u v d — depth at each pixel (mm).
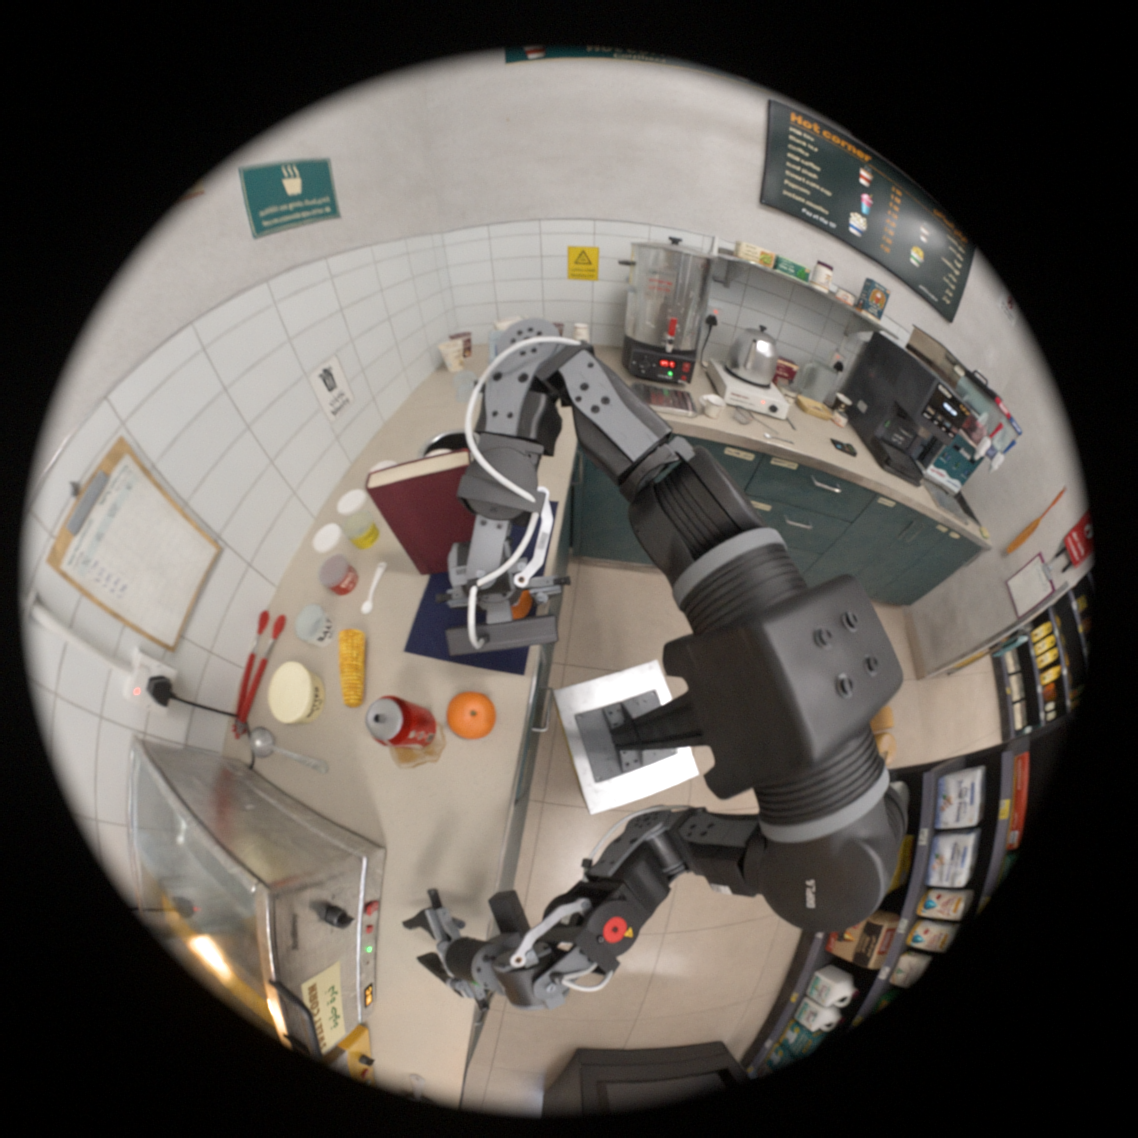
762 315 820
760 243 560
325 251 349
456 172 458
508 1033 395
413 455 744
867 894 61
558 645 1420
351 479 714
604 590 1556
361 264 473
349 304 515
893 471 746
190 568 313
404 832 340
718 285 776
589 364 232
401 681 460
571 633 1448
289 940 92
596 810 694
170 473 243
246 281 220
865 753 114
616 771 738
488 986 123
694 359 802
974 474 697
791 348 892
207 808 152
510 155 409
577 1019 466
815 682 124
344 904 192
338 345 548
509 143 357
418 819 352
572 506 1835
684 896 824
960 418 408
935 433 527
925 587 1122
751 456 869
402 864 312
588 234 705
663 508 239
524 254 800
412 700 445
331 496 686
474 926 267
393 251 548
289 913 113
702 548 226
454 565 284
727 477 201
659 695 848
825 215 313
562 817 1047
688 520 223
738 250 559
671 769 740
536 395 245
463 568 279
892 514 840
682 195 488
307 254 310
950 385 393
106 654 128
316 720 417
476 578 277
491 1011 488
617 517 1254
